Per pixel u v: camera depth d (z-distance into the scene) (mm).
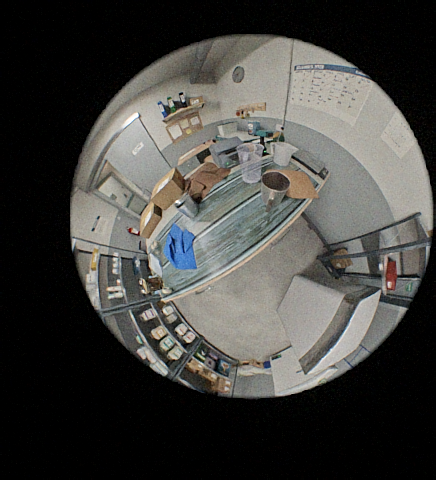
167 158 896
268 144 640
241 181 413
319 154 474
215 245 295
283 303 677
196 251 283
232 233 313
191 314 543
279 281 917
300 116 295
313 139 407
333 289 253
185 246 283
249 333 448
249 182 408
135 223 781
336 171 426
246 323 581
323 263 894
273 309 706
